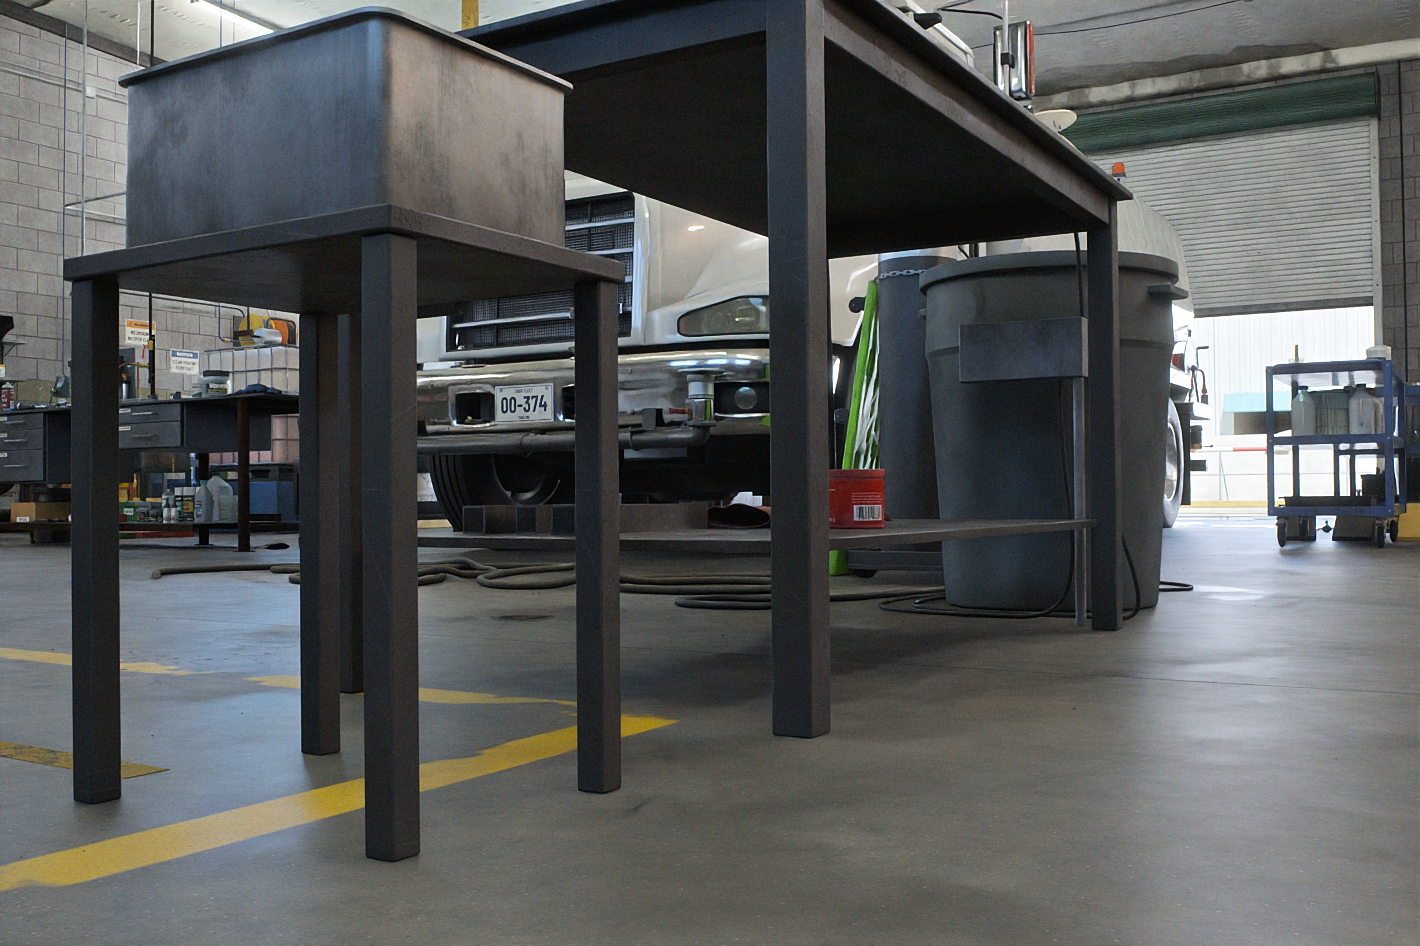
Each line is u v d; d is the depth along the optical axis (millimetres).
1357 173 12460
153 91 1150
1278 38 12189
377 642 971
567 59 1631
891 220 2812
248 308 11011
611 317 1206
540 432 5450
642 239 5280
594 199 5429
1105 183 2485
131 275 1144
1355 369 6229
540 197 1176
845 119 2054
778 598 1470
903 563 3926
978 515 3050
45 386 12304
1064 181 2320
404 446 979
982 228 2713
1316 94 12289
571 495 7196
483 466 6585
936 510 3962
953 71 1822
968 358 2774
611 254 5382
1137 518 2996
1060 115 9457
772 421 1475
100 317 1161
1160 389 3050
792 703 1460
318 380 1376
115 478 1172
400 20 1028
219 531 10978
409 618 981
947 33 6922
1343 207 12532
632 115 2023
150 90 1152
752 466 6197
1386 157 12387
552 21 1618
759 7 1493
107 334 1167
